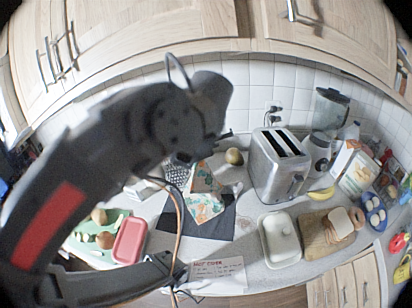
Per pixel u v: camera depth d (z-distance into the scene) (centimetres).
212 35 16.1
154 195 54.0
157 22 14.2
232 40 17.7
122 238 33.7
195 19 14.2
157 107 7.7
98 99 53.0
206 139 15.4
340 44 11.0
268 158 36.0
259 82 47.6
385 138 35.8
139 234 34.6
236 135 63.0
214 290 25.6
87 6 8.0
